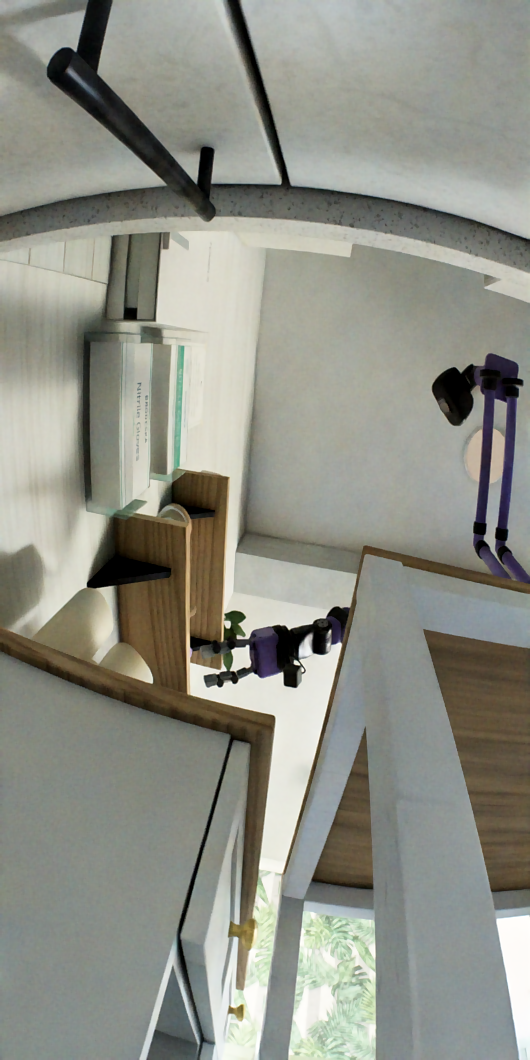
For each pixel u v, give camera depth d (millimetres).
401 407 1970
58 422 522
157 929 181
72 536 595
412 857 108
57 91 118
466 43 83
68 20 78
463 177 176
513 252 233
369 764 178
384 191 223
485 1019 59
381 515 2138
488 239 234
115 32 91
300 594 2050
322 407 2025
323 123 157
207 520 1045
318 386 1999
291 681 557
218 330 1263
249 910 439
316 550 2169
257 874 407
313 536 2222
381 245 272
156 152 132
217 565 1077
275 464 2139
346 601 2027
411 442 2010
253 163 210
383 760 157
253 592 2083
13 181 201
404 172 191
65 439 546
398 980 79
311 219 248
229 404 1551
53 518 538
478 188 182
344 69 114
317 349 1948
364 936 2577
